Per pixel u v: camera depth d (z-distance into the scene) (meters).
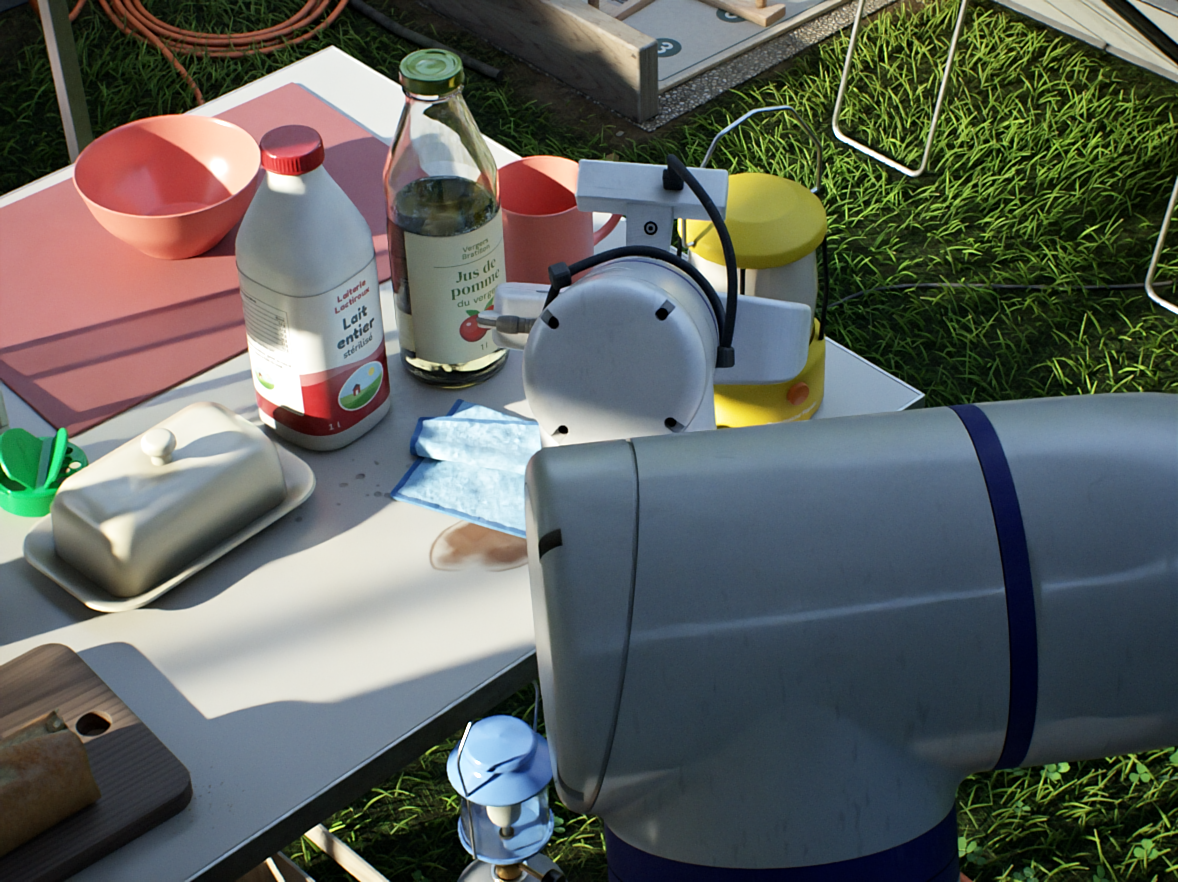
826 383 1.778
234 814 1.471
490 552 1.645
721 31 3.519
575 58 3.390
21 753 1.429
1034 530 0.749
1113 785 2.401
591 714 0.739
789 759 0.749
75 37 3.578
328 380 1.688
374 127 2.064
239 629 1.595
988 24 3.537
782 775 0.750
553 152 3.310
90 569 1.617
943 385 2.893
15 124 3.398
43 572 1.622
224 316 1.857
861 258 3.098
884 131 3.326
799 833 0.754
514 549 1.646
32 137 3.360
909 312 3.007
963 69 3.444
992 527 0.749
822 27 3.537
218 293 1.880
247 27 3.589
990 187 3.213
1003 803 2.386
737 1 3.553
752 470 0.761
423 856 2.346
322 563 1.642
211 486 1.627
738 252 1.634
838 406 1.757
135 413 1.773
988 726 0.760
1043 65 3.428
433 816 2.392
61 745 1.435
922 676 0.747
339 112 2.084
